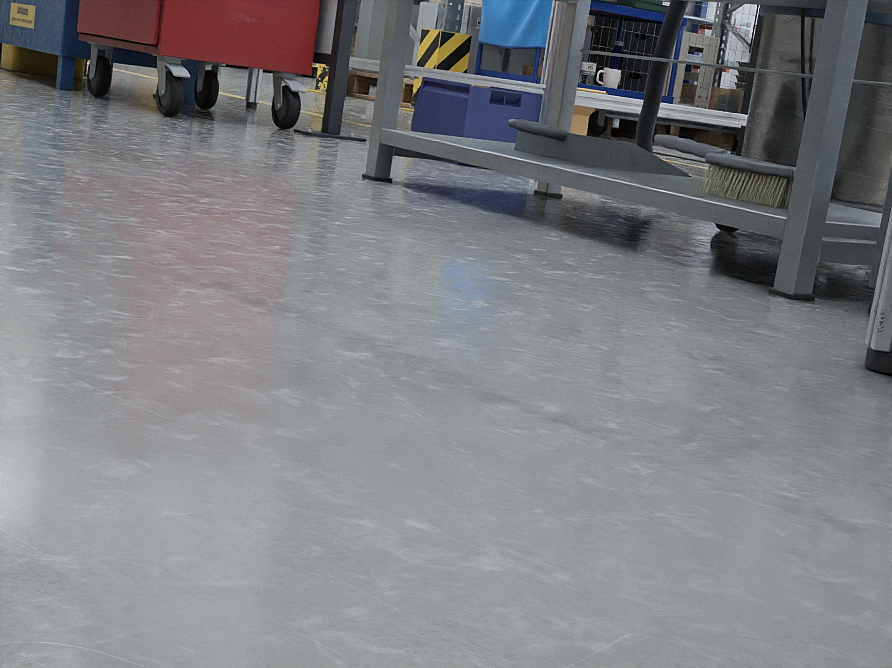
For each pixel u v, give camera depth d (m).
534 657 0.584
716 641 0.631
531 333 1.334
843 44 1.811
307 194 2.306
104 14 4.025
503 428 0.958
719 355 1.363
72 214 1.681
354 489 0.775
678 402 1.122
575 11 2.911
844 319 1.745
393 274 1.577
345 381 1.028
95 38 4.121
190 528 0.677
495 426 0.960
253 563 0.644
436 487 0.801
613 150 2.443
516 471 0.857
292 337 1.156
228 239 1.662
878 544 0.815
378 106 2.740
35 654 0.521
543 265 1.843
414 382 1.057
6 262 1.306
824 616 0.683
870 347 1.403
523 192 2.990
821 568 0.756
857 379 1.341
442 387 1.054
